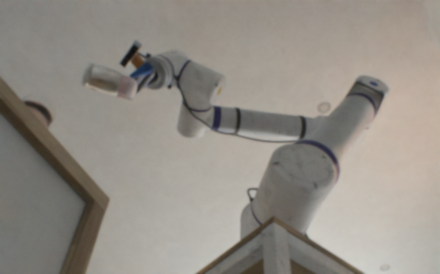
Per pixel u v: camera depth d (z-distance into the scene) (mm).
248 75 2578
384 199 3209
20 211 751
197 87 1321
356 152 2927
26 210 764
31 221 767
